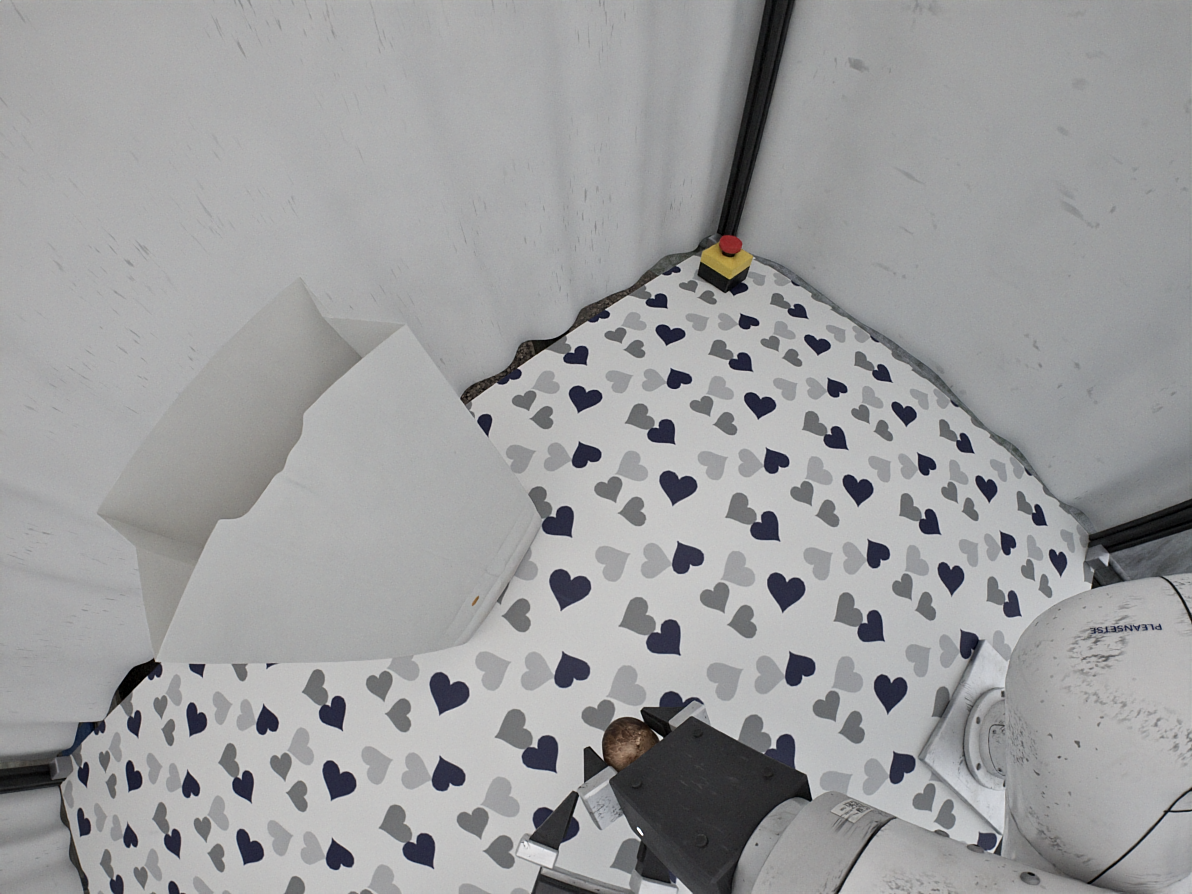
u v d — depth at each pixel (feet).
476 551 0.950
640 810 0.469
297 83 0.557
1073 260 0.961
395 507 0.628
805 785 0.426
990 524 1.414
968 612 1.237
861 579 1.336
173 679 1.049
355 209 0.874
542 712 1.141
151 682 1.022
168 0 0.260
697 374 1.802
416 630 0.809
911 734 1.042
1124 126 0.571
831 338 1.934
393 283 1.122
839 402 1.732
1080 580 1.240
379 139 0.778
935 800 0.909
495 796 0.998
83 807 0.649
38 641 0.582
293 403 0.673
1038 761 0.199
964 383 1.689
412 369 0.530
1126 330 0.885
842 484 1.530
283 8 0.428
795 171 1.726
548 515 1.477
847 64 1.182
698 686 1.181
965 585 1.292
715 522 1.462
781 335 1.934
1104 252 0.837
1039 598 1.228
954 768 0.930
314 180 0.721
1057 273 1.044
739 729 1.106
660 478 1.551
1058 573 1.271
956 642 1.186
